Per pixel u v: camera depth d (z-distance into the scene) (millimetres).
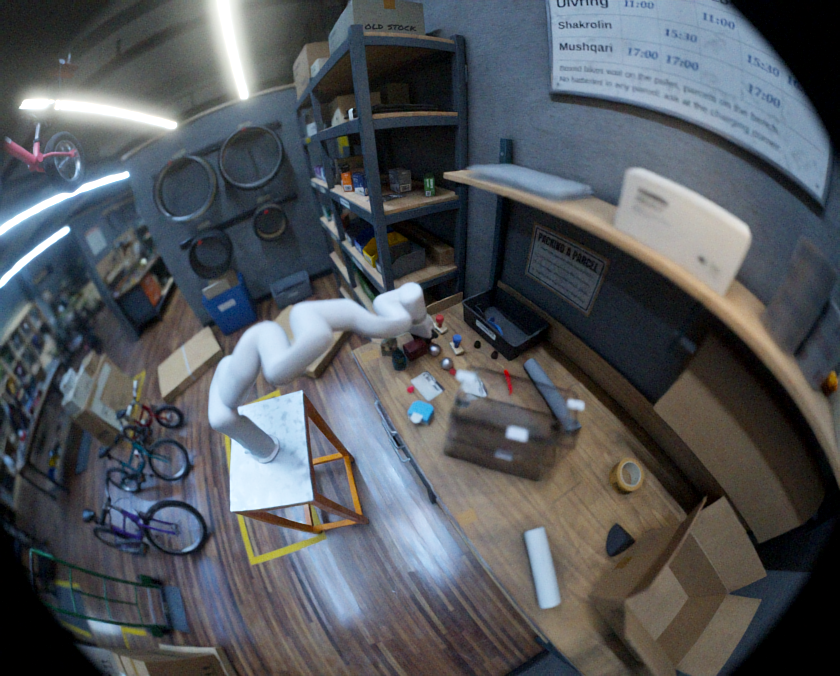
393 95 927
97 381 1372
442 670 600
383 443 1655
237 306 2455
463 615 856
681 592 230
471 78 665
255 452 734
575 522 520
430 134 1050
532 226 847
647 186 291
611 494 549
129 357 2446
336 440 1299
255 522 1229
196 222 1945
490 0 340
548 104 518
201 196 1823
